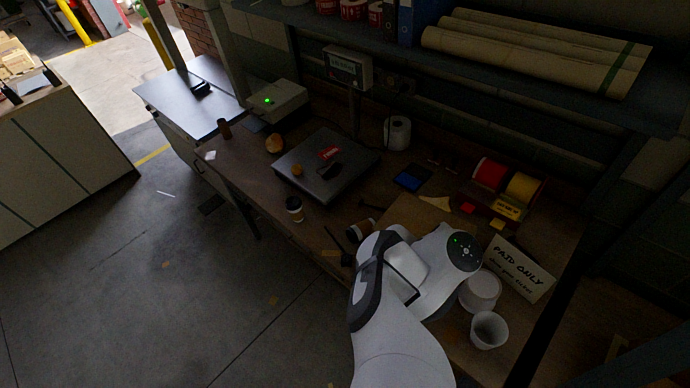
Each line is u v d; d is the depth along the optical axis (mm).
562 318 1193
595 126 998
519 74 785
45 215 2456
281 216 1287
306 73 1857
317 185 1271
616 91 656
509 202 1132
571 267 1405
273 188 1395
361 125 1622
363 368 320
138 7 6421
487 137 1308
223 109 1976
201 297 2022
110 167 2653
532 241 1093
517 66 762
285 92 1585
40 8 5682
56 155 2332
